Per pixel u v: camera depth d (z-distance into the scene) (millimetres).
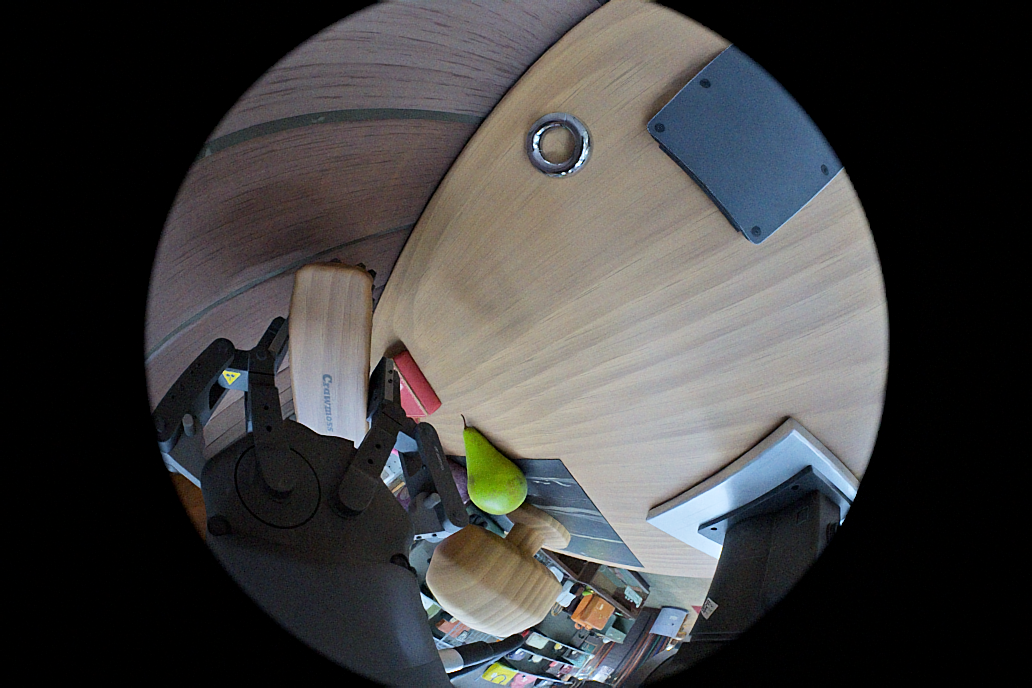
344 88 52
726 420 112
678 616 2010
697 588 1665
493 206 136
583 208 110
